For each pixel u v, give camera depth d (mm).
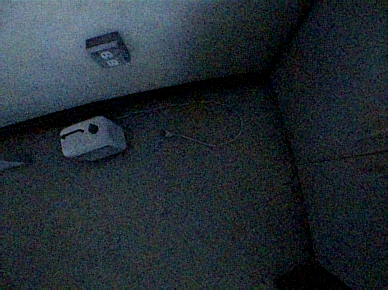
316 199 628
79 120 902
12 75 492
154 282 730
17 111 704
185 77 770
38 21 354
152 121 889
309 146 630
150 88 804
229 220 783
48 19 358
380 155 339
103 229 785
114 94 786
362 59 339
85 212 802
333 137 495
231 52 650
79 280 732
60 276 735
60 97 699
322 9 410
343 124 445
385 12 268
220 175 826
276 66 754
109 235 779
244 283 720
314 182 630
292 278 699
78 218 796
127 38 490
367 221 391
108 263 750
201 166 837
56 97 691
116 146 753
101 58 483
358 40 335
